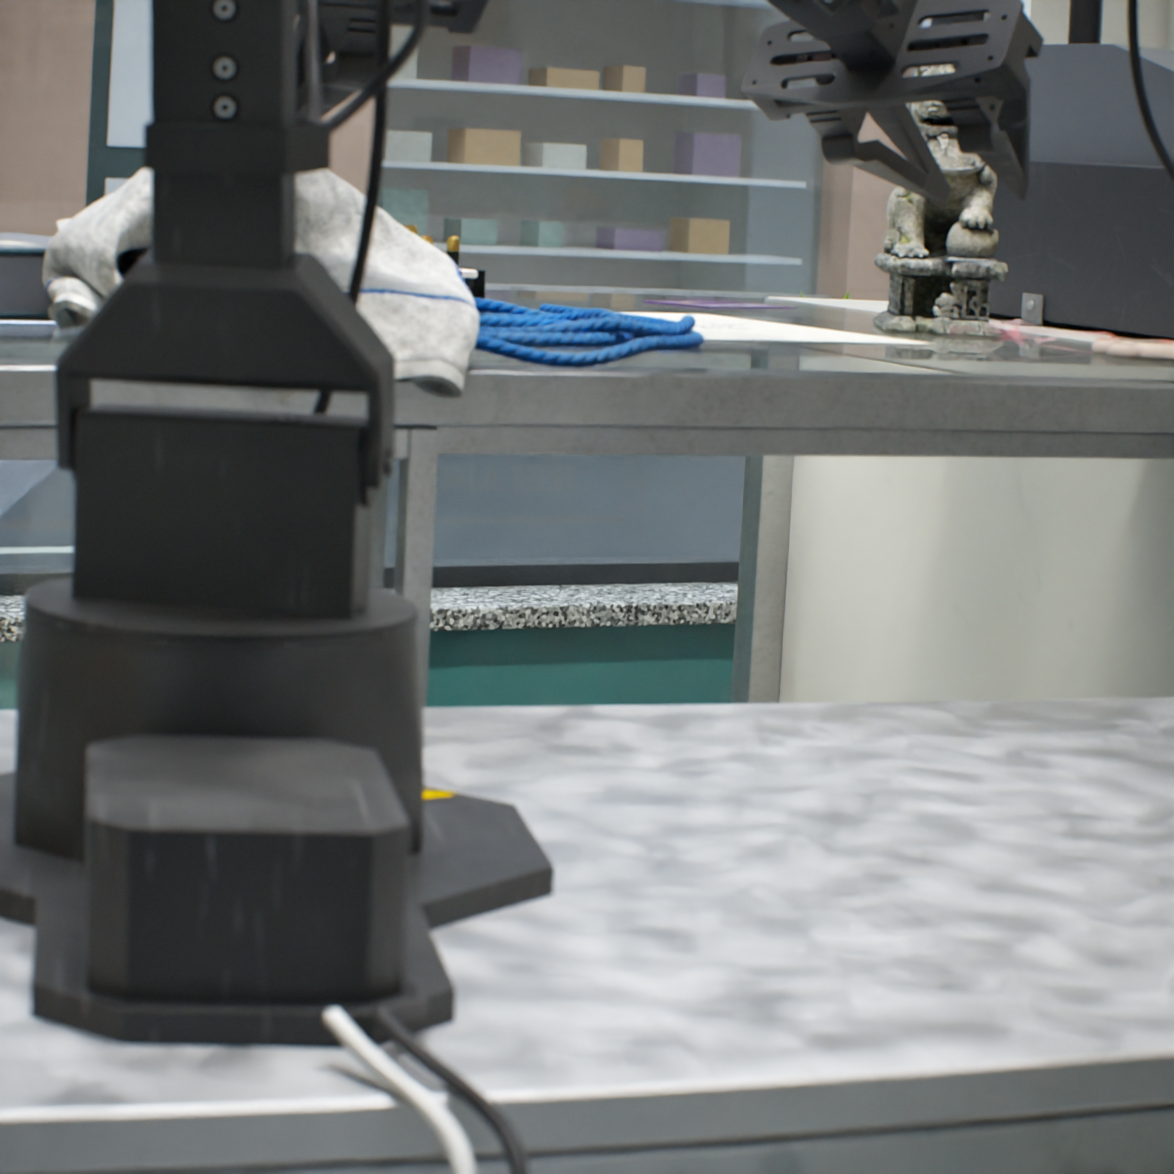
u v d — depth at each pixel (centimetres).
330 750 81.1
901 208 160.8
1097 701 125.7
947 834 98.4
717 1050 72.7
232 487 86.8
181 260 85.2
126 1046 70.3
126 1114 65.6
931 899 89.3
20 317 132.9
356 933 71.8
